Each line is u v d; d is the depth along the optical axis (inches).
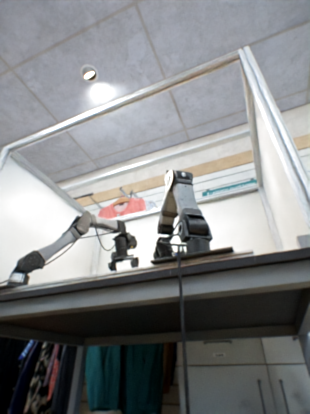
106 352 60.03
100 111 42.17
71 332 48.49
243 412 42.48
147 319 37.55
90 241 69.53
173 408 60.74
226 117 100.32
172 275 21.15
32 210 52.96
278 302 29.05
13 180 50.19
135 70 84.33
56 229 58.29
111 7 69.87
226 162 94.26
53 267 54.79
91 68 83.57
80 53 79.75
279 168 32.66
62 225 60.49
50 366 61.61
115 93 91.21
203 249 24.10
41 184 57.10
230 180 89.76
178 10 70.48
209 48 78.75
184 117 99.97
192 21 72.67
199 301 28.43
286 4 69.44
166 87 38.91
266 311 33.22
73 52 79.49
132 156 117.71
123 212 82.81
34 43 77.36
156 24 73.31
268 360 44.87
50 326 42.35
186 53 79.94
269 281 18.30
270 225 53.52
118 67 83.46
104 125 103.05
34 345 62.70
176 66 83.32
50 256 36.80
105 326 42.74
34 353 61.69
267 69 84.30
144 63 82.44
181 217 28.69
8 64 82.55
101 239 72.33
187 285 20.58
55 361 62.44
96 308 23.86
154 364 54.67
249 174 87.95
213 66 36.09
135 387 54.17
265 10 70.54
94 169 125.05
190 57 80.97
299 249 18.27
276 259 18.53
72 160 119.68
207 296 20.42
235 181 88.69
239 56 35.56
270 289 18.82
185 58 81.21
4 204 47.06
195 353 49.94
